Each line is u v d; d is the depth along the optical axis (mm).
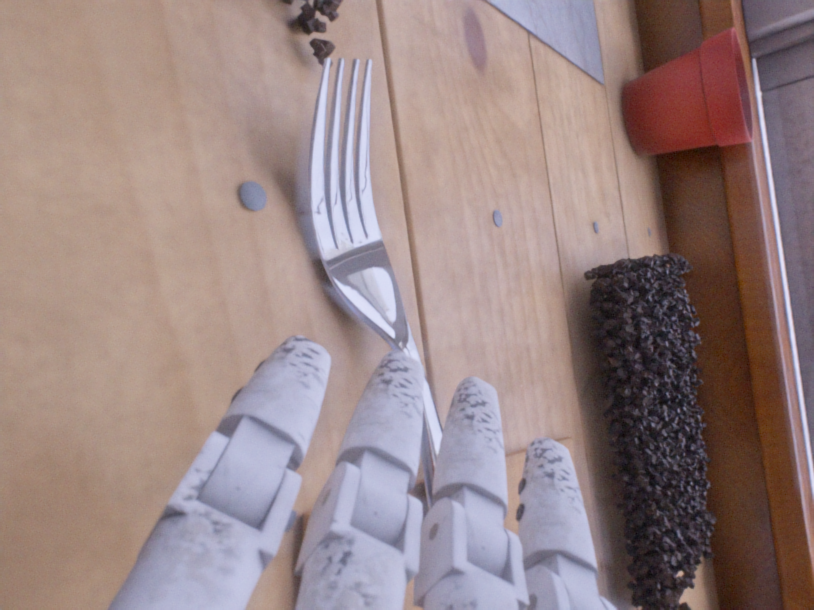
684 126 382
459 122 215
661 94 383
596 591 89
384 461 85
